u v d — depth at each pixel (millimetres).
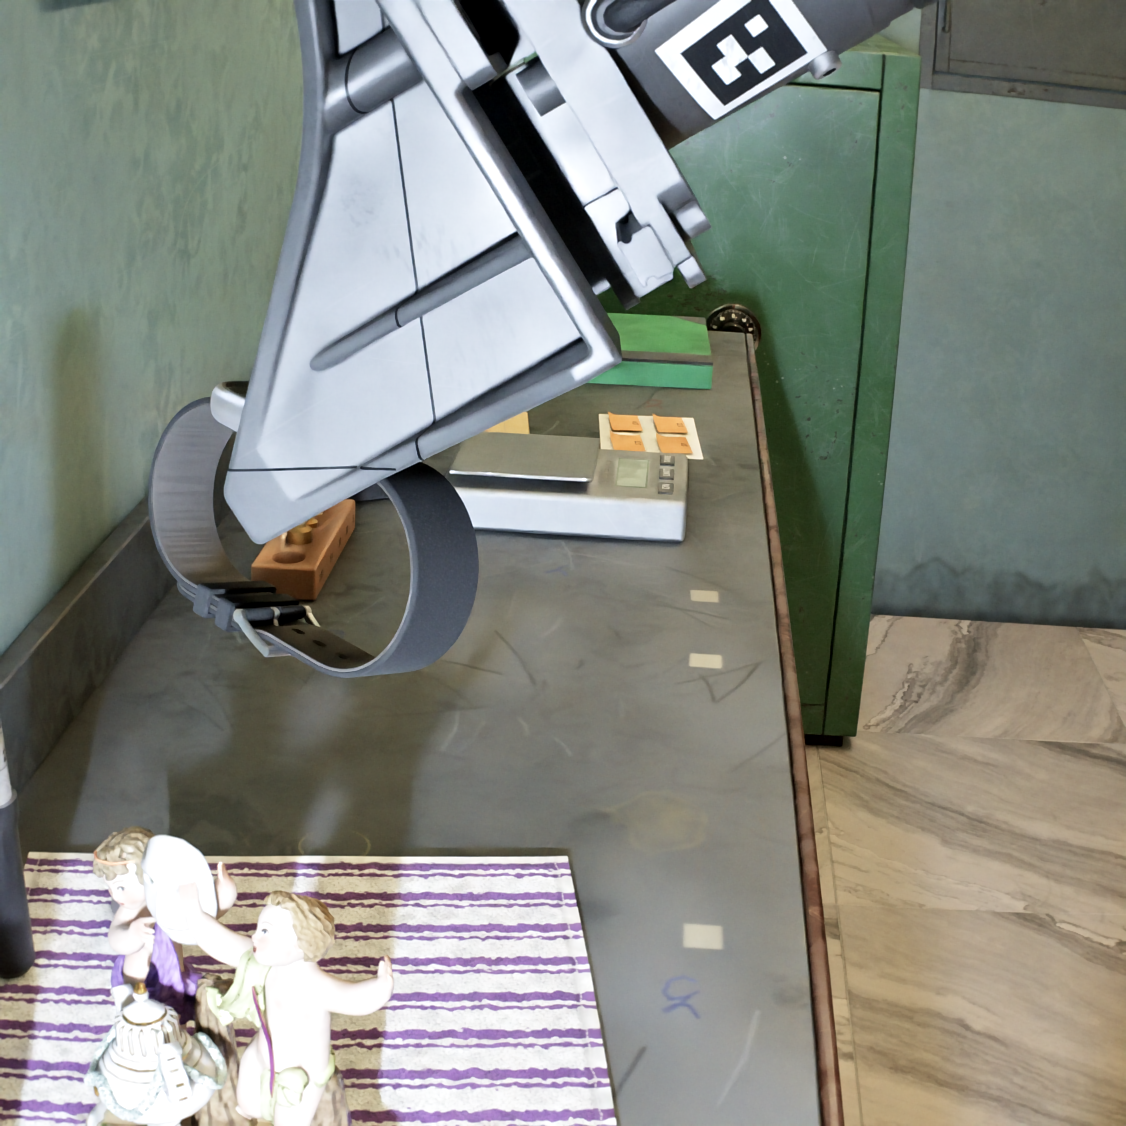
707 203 2661
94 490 1063
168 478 361
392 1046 714
